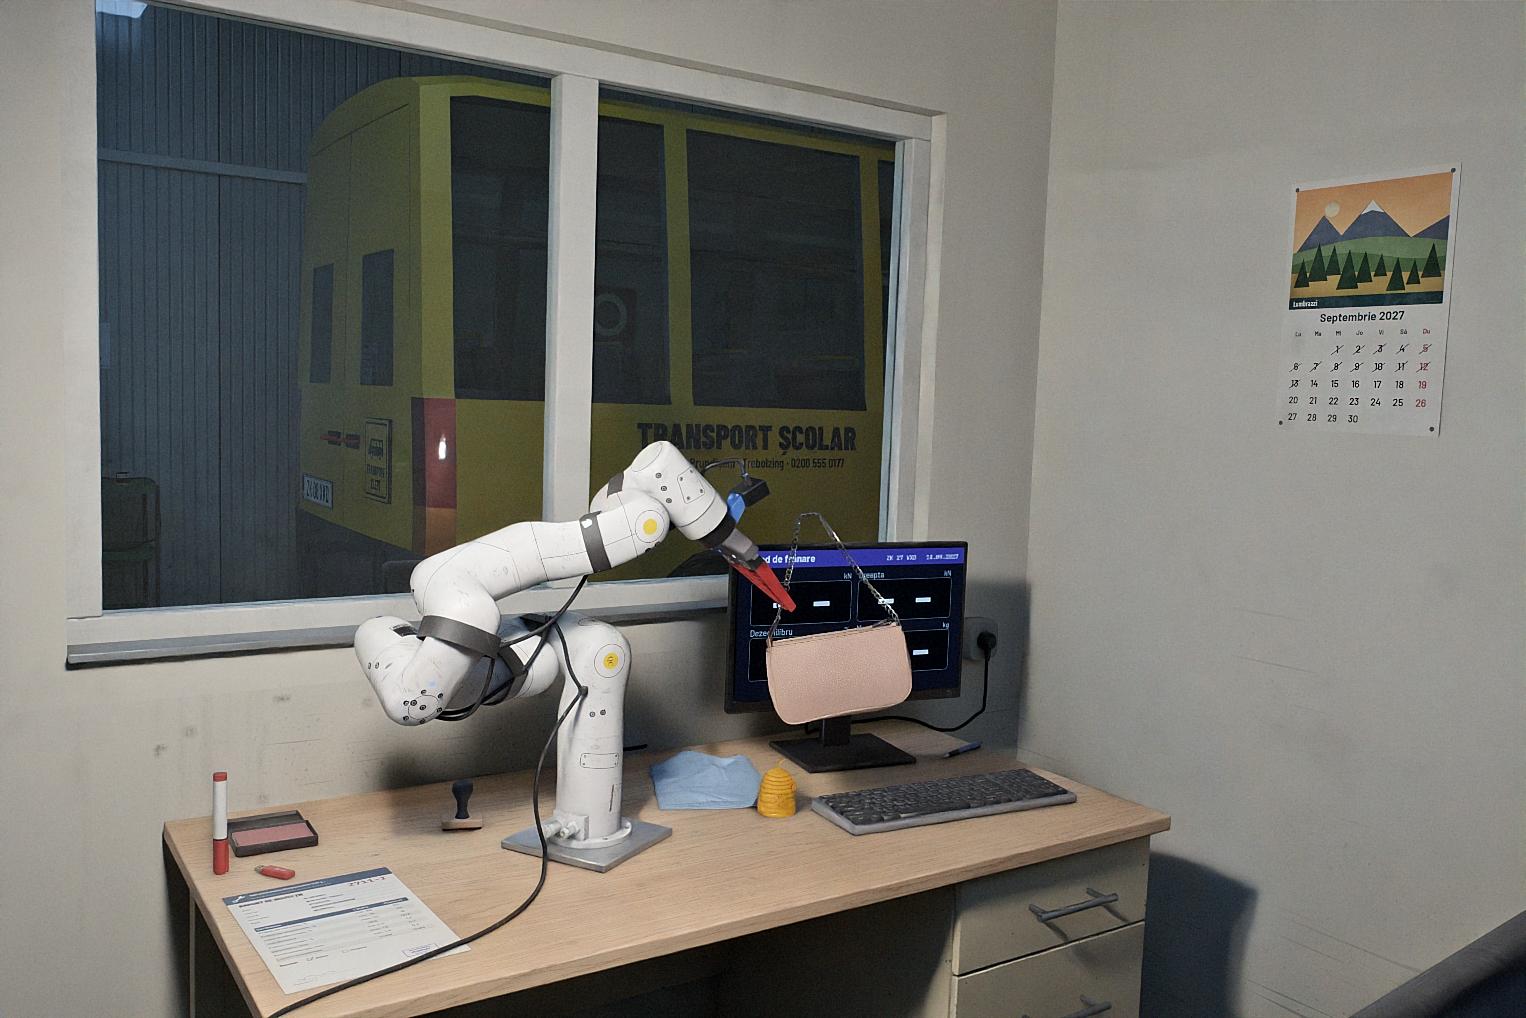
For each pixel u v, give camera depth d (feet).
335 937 4.854
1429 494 6.746
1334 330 7.173
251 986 4.448
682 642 7.663
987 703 9.151
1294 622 7.431
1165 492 8.191
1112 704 8.595
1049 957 6.372
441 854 5.761
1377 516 6.991
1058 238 8.923
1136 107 8.327
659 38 7.197
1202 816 8.000
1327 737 7.269
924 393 8.675
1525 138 6.307
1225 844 7.860
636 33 7.115
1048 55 8.883
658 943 4.963
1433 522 6.731
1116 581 8.545
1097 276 8.632
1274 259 7.495
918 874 5.724
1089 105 8.662
